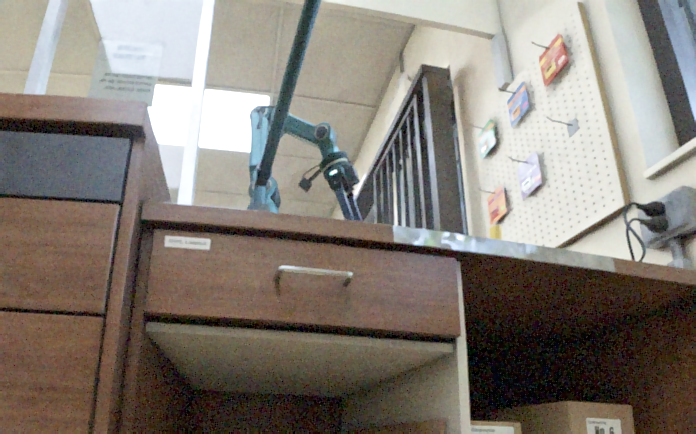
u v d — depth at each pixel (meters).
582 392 0.935
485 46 1.404
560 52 0.980
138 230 0.538
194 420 1.158
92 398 0.458
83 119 0.508
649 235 0.757
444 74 1.596
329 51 2.272
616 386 0.842
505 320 0.876
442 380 0.621
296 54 0.545
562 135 1.009
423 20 1.266
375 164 2.190
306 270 0.519
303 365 0.744
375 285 0.566
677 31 0.840
